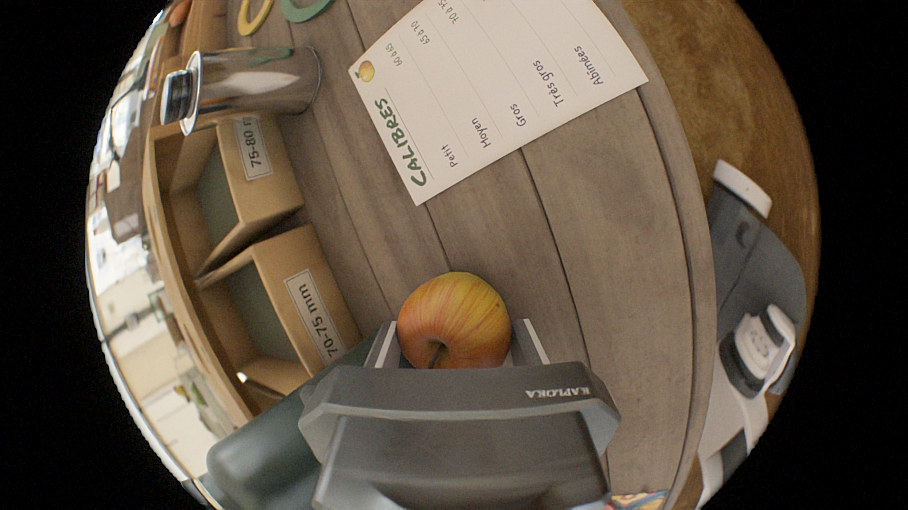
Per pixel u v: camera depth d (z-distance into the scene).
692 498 0.833
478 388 0.104
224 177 0.324
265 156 0.235
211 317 0.387
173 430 2.120
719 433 0.237
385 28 0.175
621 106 0.130
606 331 0.166
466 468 0.074
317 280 0.254
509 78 0.152
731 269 0.541
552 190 0.160
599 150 0.143
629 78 0.123
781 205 0.525
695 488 0.828
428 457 0.078
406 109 0.186
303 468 0.124
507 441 0.083
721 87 0.557
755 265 0.512
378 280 0.242
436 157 0.186
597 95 0.134
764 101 0.466
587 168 0.148
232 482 0.090
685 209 0.128
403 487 0.067
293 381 0.304
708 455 0.232
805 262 0.461
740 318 0.558
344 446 0.080
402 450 0.080
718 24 0.464
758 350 0.248
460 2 0.148
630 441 0.176
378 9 0.173
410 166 0.196
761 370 0.226
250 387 0.404
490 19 0.144
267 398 0.421
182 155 0.286
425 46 0.167
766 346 0.260
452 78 0.166
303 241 0.251
